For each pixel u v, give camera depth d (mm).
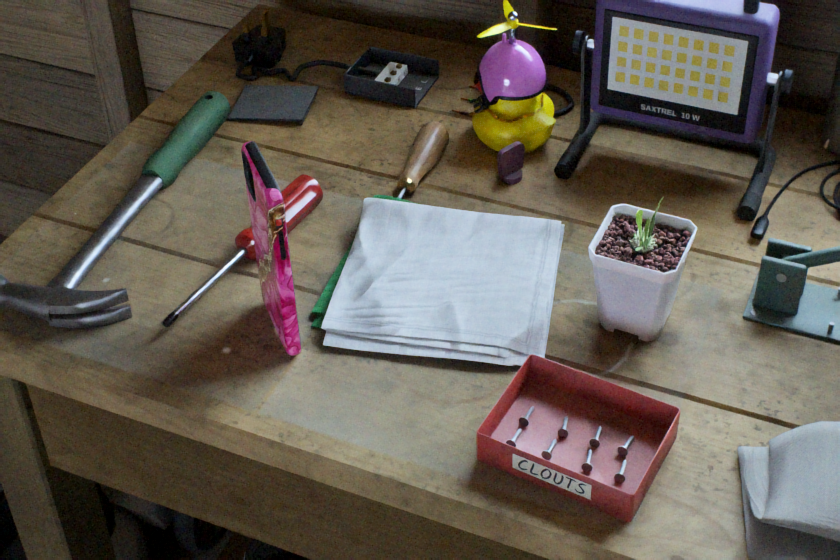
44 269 1087
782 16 1240
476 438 921
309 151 1211
